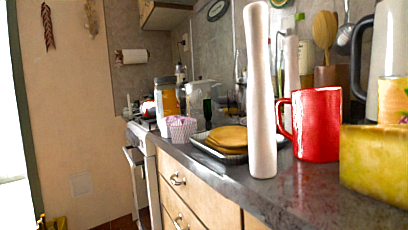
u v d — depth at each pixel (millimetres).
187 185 549
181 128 551
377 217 173
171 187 698
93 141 1725
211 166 374
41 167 1538
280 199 223
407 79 207
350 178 220
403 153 172
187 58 1757
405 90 210
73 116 1639
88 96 1691
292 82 434
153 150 853
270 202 223
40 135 1528
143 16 1694
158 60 1997
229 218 370
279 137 448
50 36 1522
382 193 192
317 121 290
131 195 1912
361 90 443
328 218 182
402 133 172
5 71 3213
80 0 1629
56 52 1560
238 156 350
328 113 285
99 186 1763
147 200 930
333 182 242
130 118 1388
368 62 587
